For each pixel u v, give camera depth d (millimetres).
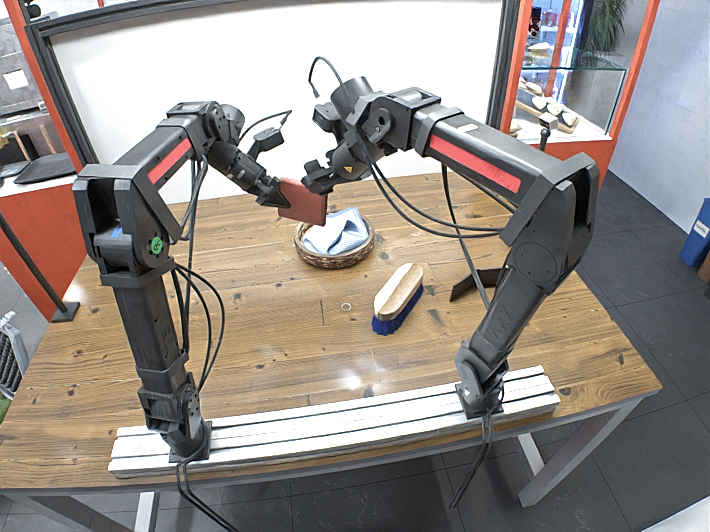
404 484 1349
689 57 2142
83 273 1016
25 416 676
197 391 578
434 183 1311
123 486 590
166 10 874
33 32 835
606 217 2588
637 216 2589
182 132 508
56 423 668
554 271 370
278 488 1349
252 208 1232
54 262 1491
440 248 1043
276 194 731
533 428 700
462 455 1420
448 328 832
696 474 1253
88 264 1046
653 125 2575
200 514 1272
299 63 1057
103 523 840
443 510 1270
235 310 895
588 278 2129
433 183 1311
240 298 925
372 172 534
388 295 822
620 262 2221
